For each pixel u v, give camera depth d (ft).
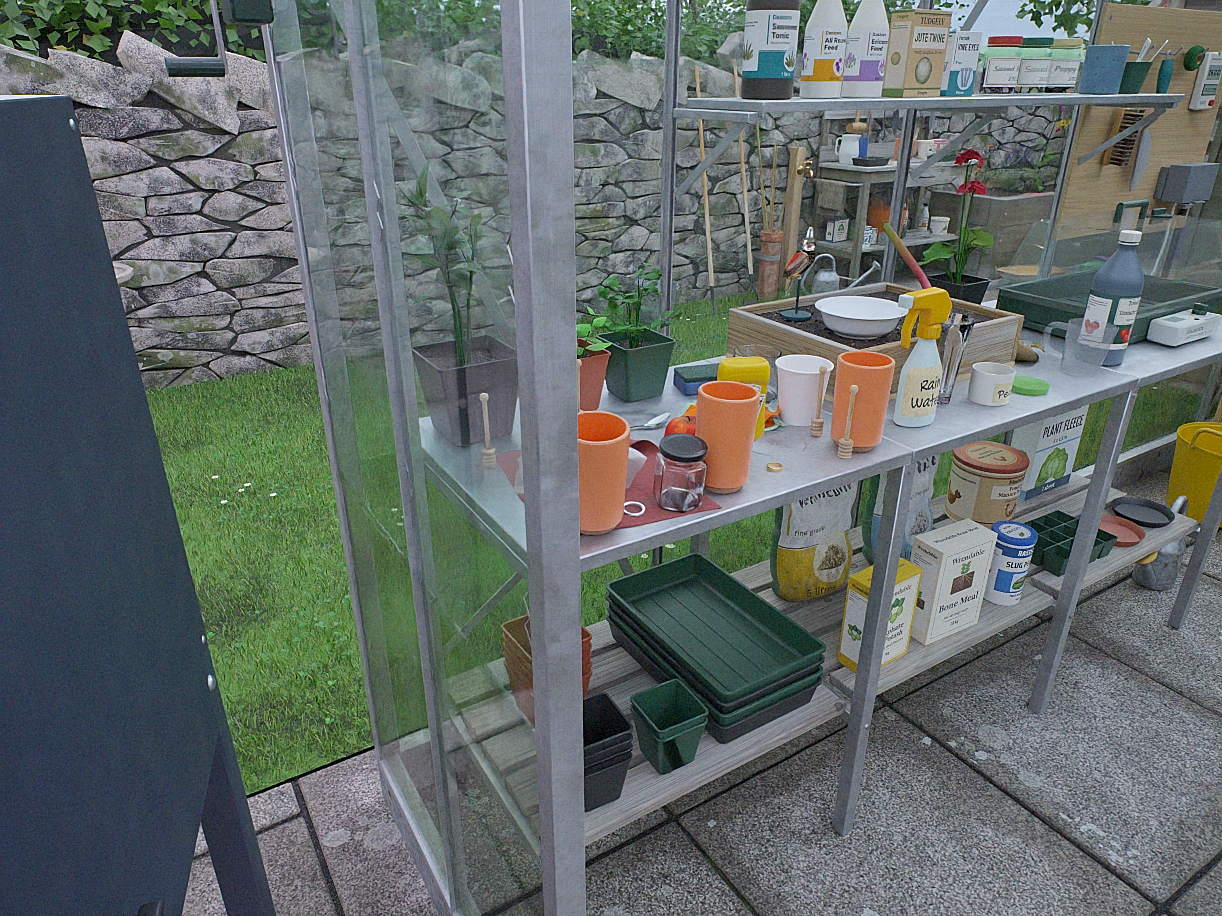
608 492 3.140
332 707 6.155
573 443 2.095
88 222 2.045
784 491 3.622
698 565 5.509
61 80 10.457
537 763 2.583
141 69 10.849
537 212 1.814
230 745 2.858
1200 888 4.797
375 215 2.776
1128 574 7.856
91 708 1.709
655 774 4.287
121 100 10.913
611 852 5.050
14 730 1.380
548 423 2.032
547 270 1.879
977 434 4.270
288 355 13.211
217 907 4.675
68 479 1.731
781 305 5.351
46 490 1.617
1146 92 6.919
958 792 5.439
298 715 6.037
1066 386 4.859
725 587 5.296
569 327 1.965
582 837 2.693
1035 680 6.050
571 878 2.741
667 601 5.278
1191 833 5.144
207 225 11.941
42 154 1.801
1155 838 5.109
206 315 12.386
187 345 12.374
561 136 1.780
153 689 2.115
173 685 2.288
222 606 7.240
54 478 1.661
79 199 2.001
